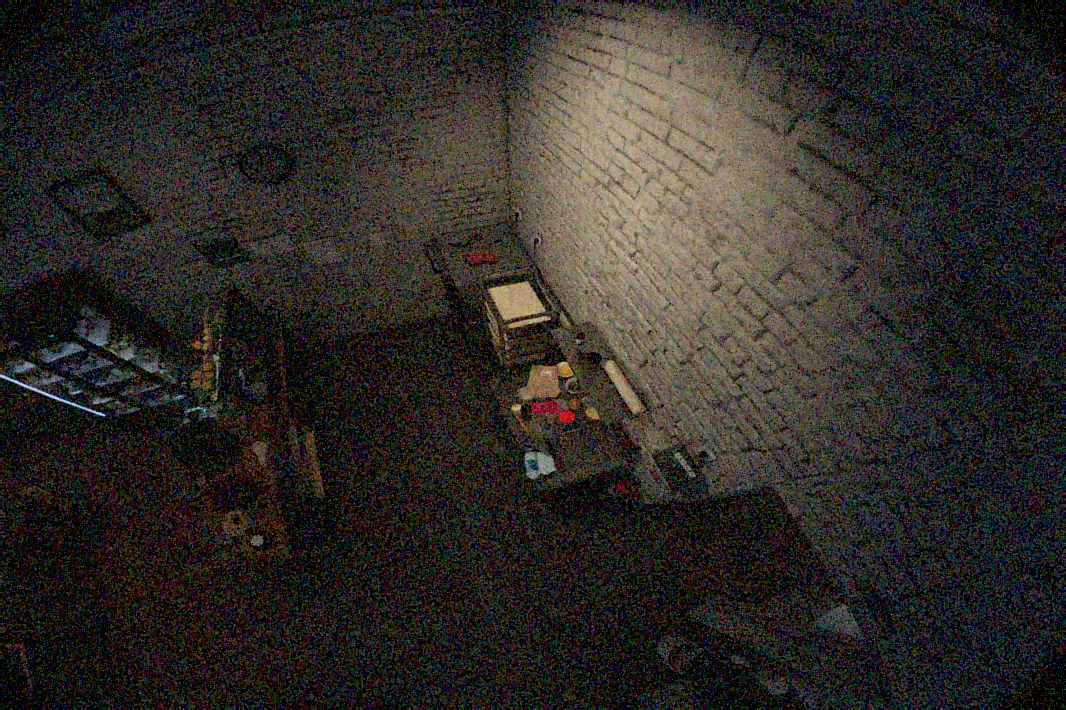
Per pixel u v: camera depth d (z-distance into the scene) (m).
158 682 1.978
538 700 2.179
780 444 1.137
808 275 0.835
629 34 0.947
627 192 1.421
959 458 0.592
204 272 2.591
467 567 2.768
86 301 2.100
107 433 3.274
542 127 1.822
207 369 2.514
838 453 0.919
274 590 2.579
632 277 1.647
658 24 0.837
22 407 2.539
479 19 1.568
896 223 0.586
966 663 0.543
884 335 0.697
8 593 1.551
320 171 2.188
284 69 1.527
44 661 1.449
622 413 1.961
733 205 0.960
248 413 2.522
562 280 2.512
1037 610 0.412
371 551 2.813
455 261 2.750
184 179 1.886
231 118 1.665
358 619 2.497
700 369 1.421
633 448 2.441
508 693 2.210
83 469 3.026
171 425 3.370
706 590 2.653
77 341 1.991
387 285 3.436
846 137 0.599
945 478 0.628
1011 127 0.334
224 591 2.532
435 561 2.788
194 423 2.161
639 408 1.907
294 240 2.630
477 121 2.192
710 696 1.684
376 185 2.425
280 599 2.541
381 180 2.407
